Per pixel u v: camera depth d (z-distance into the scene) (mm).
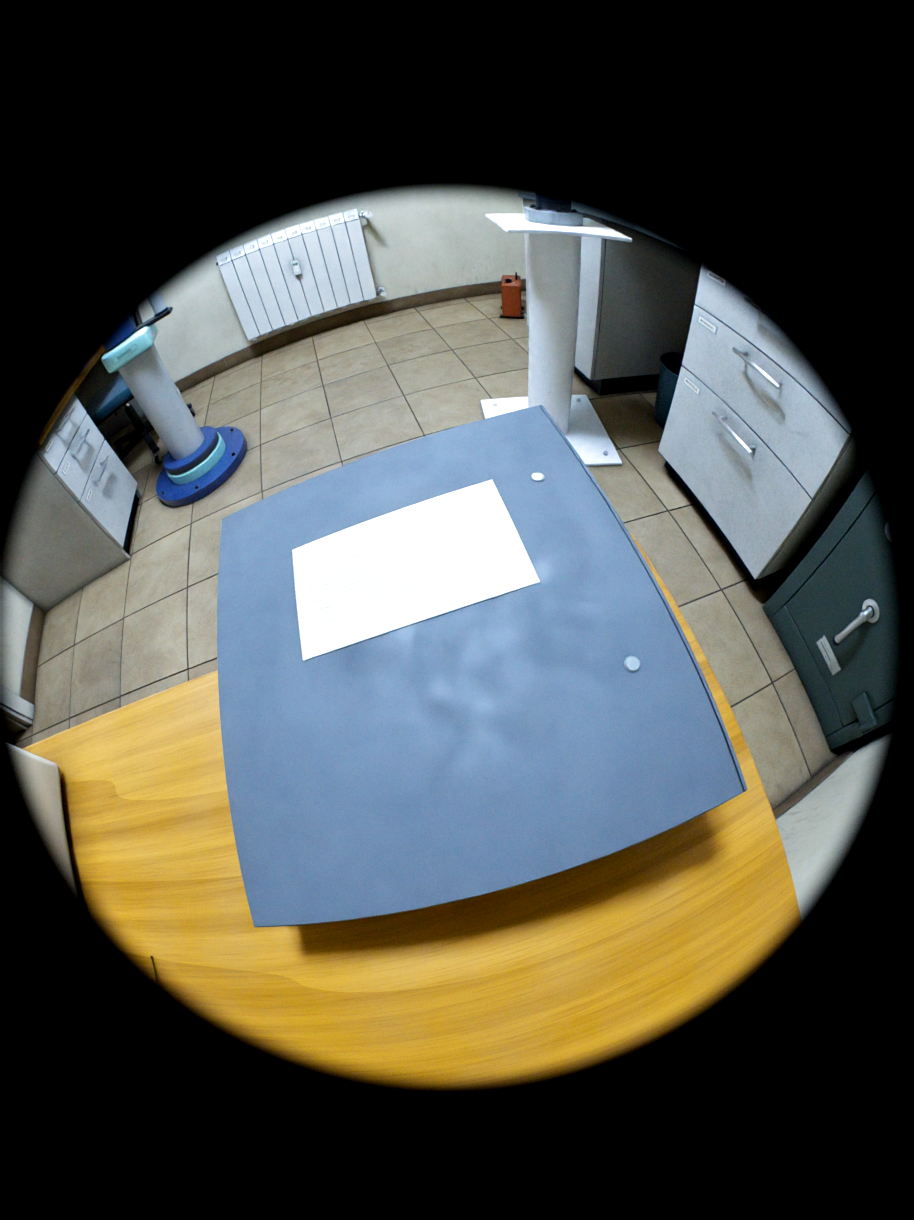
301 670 262
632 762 206
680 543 1281
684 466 1241
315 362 2013
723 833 240
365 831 216
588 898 236
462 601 260
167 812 281
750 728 1006
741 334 719
